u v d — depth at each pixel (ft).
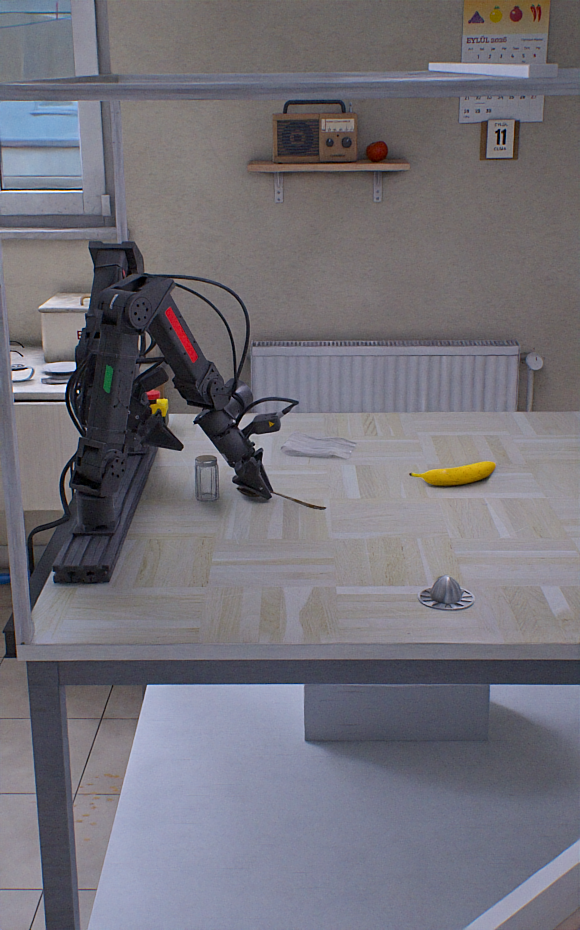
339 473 8.054
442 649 5.704
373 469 8.125
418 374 12.092
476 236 12.051
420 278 12.196
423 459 8.317
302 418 9.309
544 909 3.646
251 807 7.650
